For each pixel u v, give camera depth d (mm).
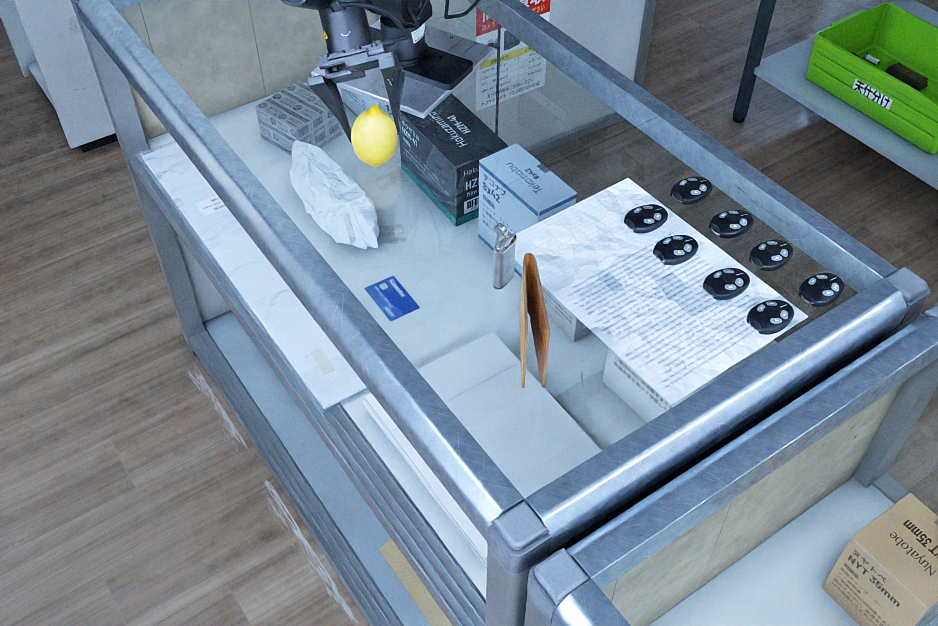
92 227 2508
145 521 1910
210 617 1772
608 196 1190
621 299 1069
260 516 1918
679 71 3014
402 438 1284
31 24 2398
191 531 1895
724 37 3151
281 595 1802
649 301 1067
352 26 1145
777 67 2691
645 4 2430
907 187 2626
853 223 2524
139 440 2044
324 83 1133
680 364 1004
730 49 3102
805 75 2663
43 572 1834
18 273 2391
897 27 2669
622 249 1124
